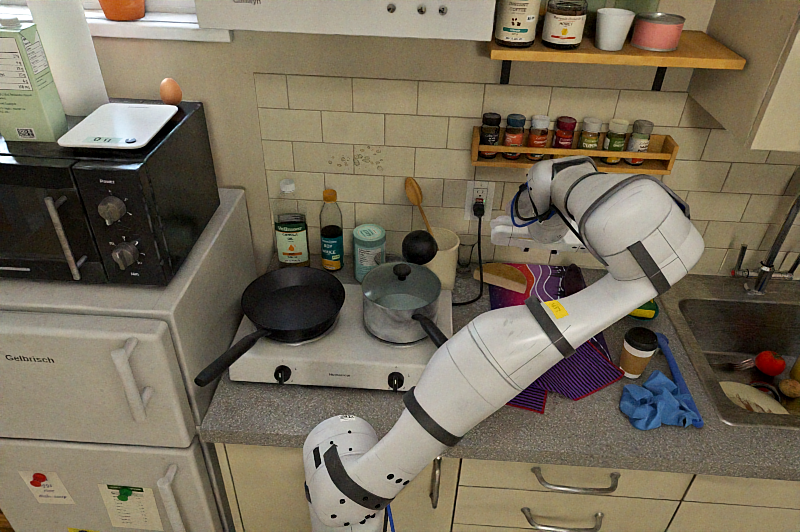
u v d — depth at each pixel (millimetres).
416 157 1422
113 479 1261
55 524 1379
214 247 1263
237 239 1420
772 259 1446
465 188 1464
